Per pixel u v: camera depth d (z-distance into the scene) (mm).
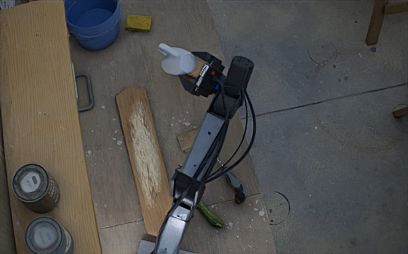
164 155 1899
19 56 1383
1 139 1298
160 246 1584
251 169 1881
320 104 2922
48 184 1153
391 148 2828
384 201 2720
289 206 2713
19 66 1371
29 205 1165
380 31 3102
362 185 2753
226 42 3061
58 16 1428
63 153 1283
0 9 1520
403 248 2626
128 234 1796
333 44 3063
